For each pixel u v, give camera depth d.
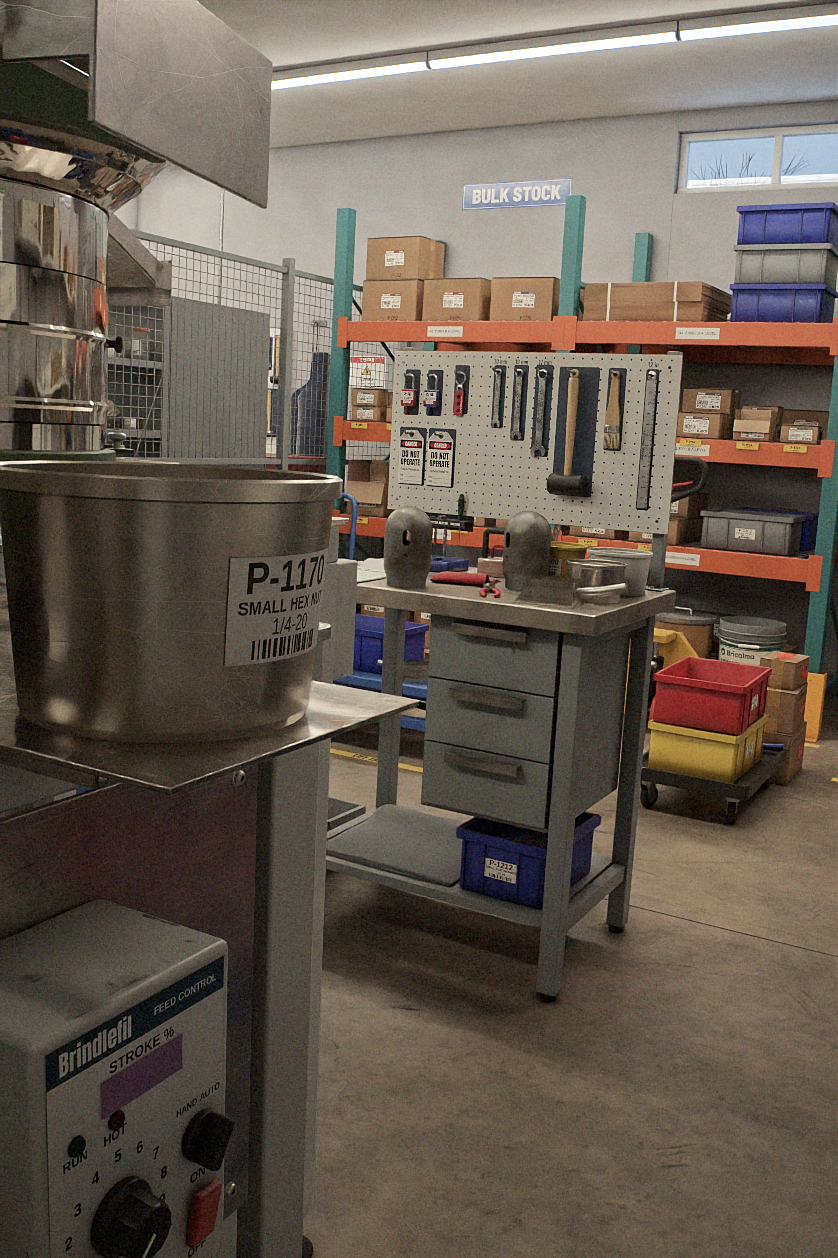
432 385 3.053
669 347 6.117
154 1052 0.491
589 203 6.409
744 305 5.076
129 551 0.415
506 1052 2.355
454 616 2.526
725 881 3.356
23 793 0.523
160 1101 0.499
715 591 6.327
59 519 0.418
